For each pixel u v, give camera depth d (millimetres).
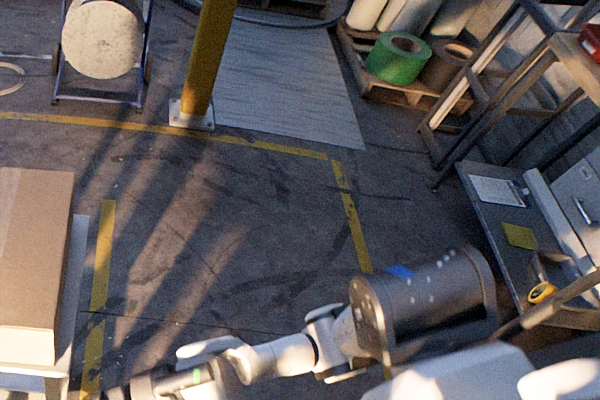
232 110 2735
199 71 2360
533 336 2097
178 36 3162
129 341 1977
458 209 2485
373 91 2998
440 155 2578
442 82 2784
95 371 1910
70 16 2300
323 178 2512
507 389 442
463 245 504
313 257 2235
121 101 2657
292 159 2569
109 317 2025
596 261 1582
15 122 2599
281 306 2091
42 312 919
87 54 2493
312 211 2382
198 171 2466
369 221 2380
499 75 2414
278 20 3243
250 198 2394
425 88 2850
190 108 2577
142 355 1950
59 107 2679
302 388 1912
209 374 752
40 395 1661
